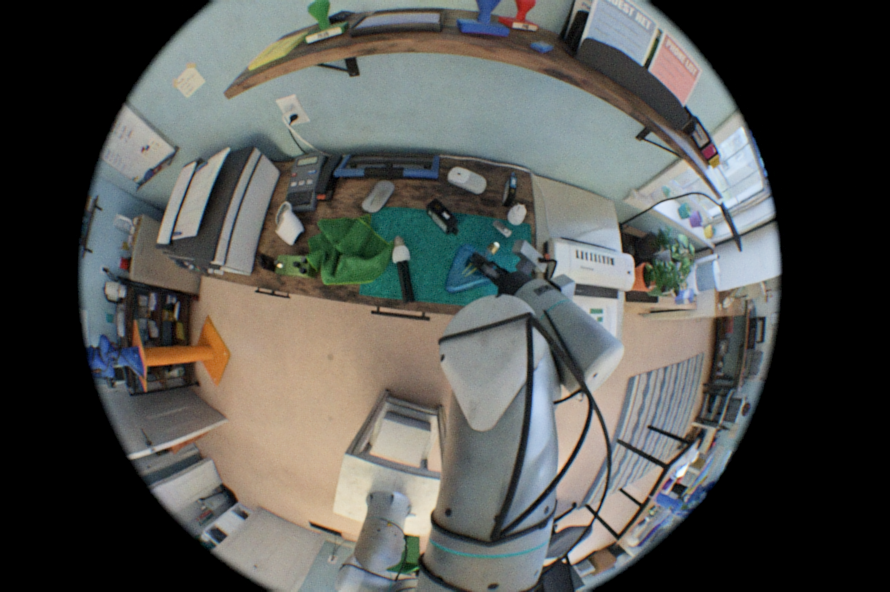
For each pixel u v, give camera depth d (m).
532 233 0.590
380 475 0.496
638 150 0.376
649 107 0.148
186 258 0.403
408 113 0.482
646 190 0.502
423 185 0.610
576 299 0.574
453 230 0.557
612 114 0.313
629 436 1.086
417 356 1.245
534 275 0.571
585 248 0.530
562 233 0.613
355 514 0.453
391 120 0.509
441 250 0.575
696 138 0.141
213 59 0.137
